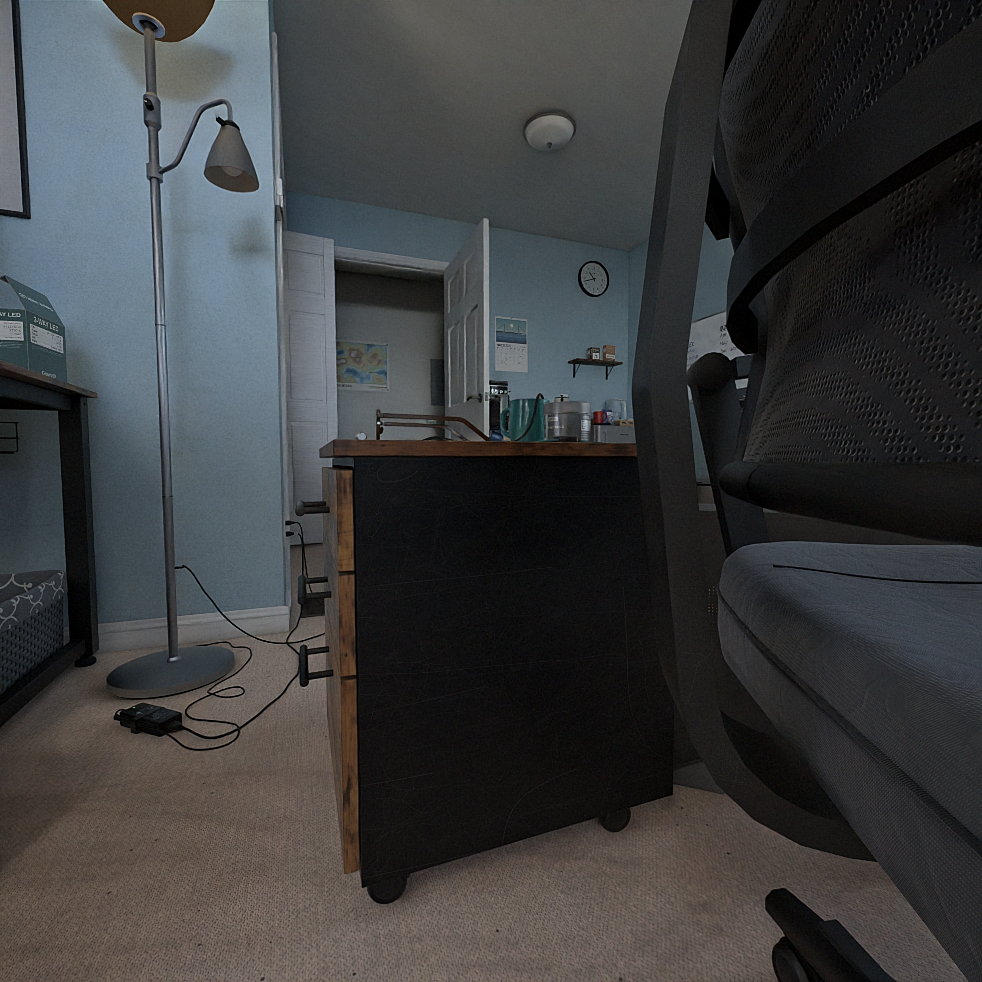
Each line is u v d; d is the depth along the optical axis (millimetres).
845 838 227
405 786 596
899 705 194
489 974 547
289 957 566
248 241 1565
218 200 1530
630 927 602
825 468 203
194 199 1508
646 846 728
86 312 1428
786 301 302
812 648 262
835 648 246
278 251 1854
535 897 643
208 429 1553
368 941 585
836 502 189
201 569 1566
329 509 690
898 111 161
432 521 591
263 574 1631
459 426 3607
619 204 3689
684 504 230
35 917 616
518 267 4136
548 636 656
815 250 260
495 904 633
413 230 3812
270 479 1623
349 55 2331
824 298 247
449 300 3803
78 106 1397
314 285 3248
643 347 259
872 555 419
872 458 189
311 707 1142
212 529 1571
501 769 641
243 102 1541
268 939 587
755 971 549
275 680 1283
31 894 649
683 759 881
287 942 584
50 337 1176
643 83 2507
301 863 698
